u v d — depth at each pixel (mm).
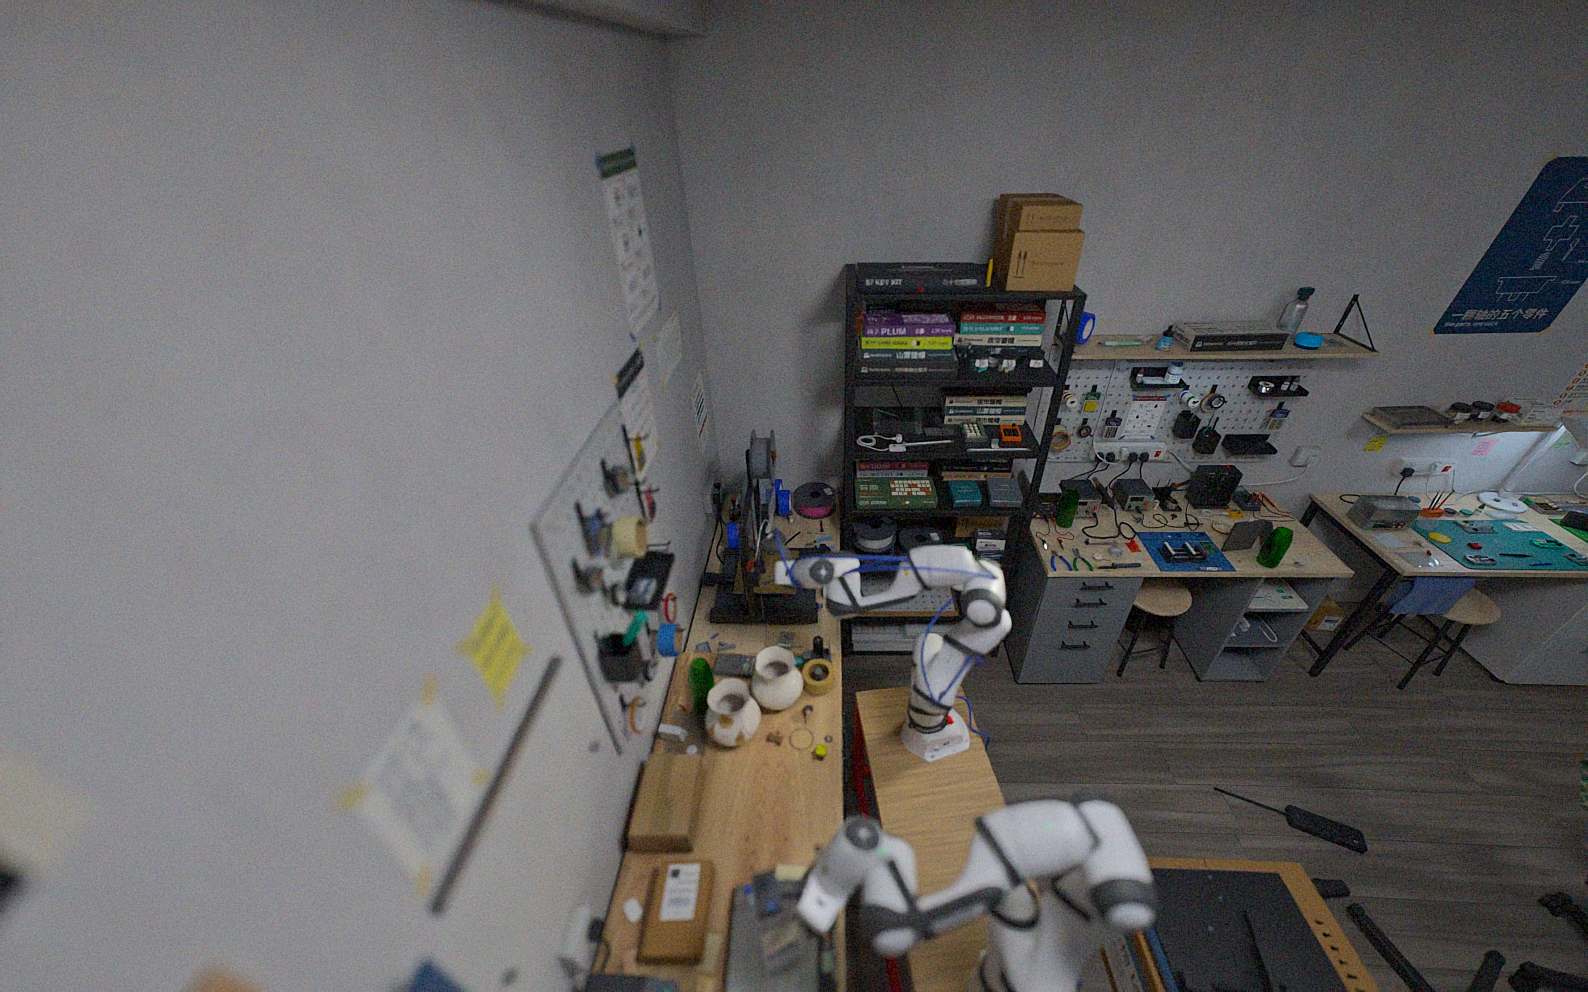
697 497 2316
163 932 489
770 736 1724
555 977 1141
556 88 1136
